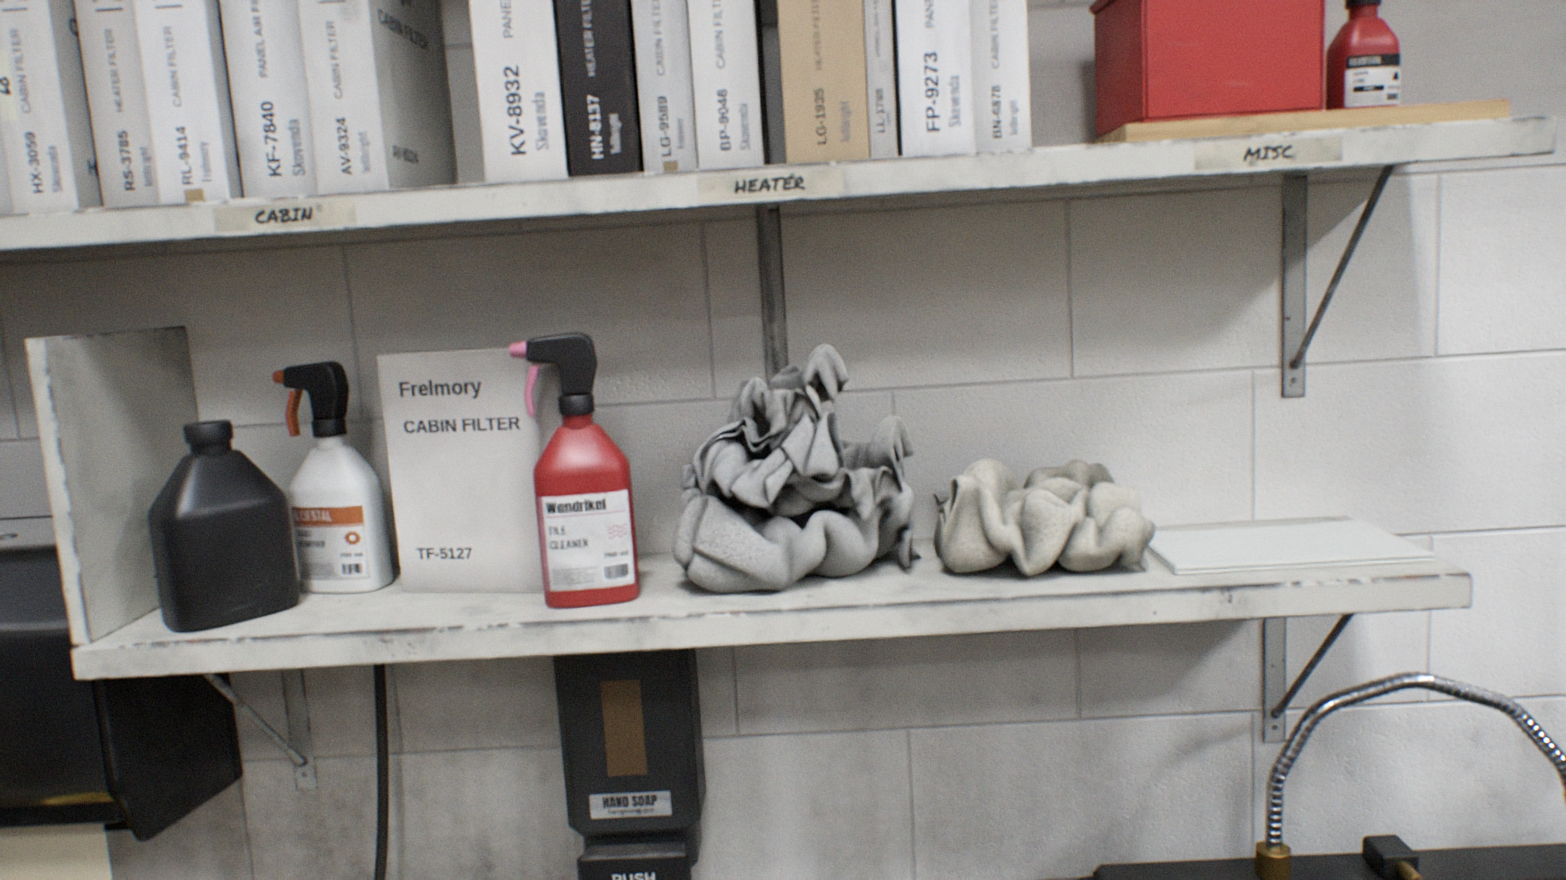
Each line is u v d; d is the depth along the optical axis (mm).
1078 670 1341
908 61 1019
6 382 1316
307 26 1030
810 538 1113
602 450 1108
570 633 1082
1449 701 1338
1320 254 1265
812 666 1347
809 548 1113
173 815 1227
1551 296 1266
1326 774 1354
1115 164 1008
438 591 1209
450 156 1243
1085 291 1276
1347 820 1362
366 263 1287
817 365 1107
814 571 1172
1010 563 1187
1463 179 1250
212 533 1114
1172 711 1346
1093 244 1268
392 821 1387
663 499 1321
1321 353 1281
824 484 1116
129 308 1300
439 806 1383
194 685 1282
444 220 1027
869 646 1342
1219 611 1067
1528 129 997
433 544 1201
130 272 1294
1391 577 1063
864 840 1378
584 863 1259
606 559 1115
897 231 1270
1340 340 1278
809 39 1006
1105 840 1372
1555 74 1231
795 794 1371
